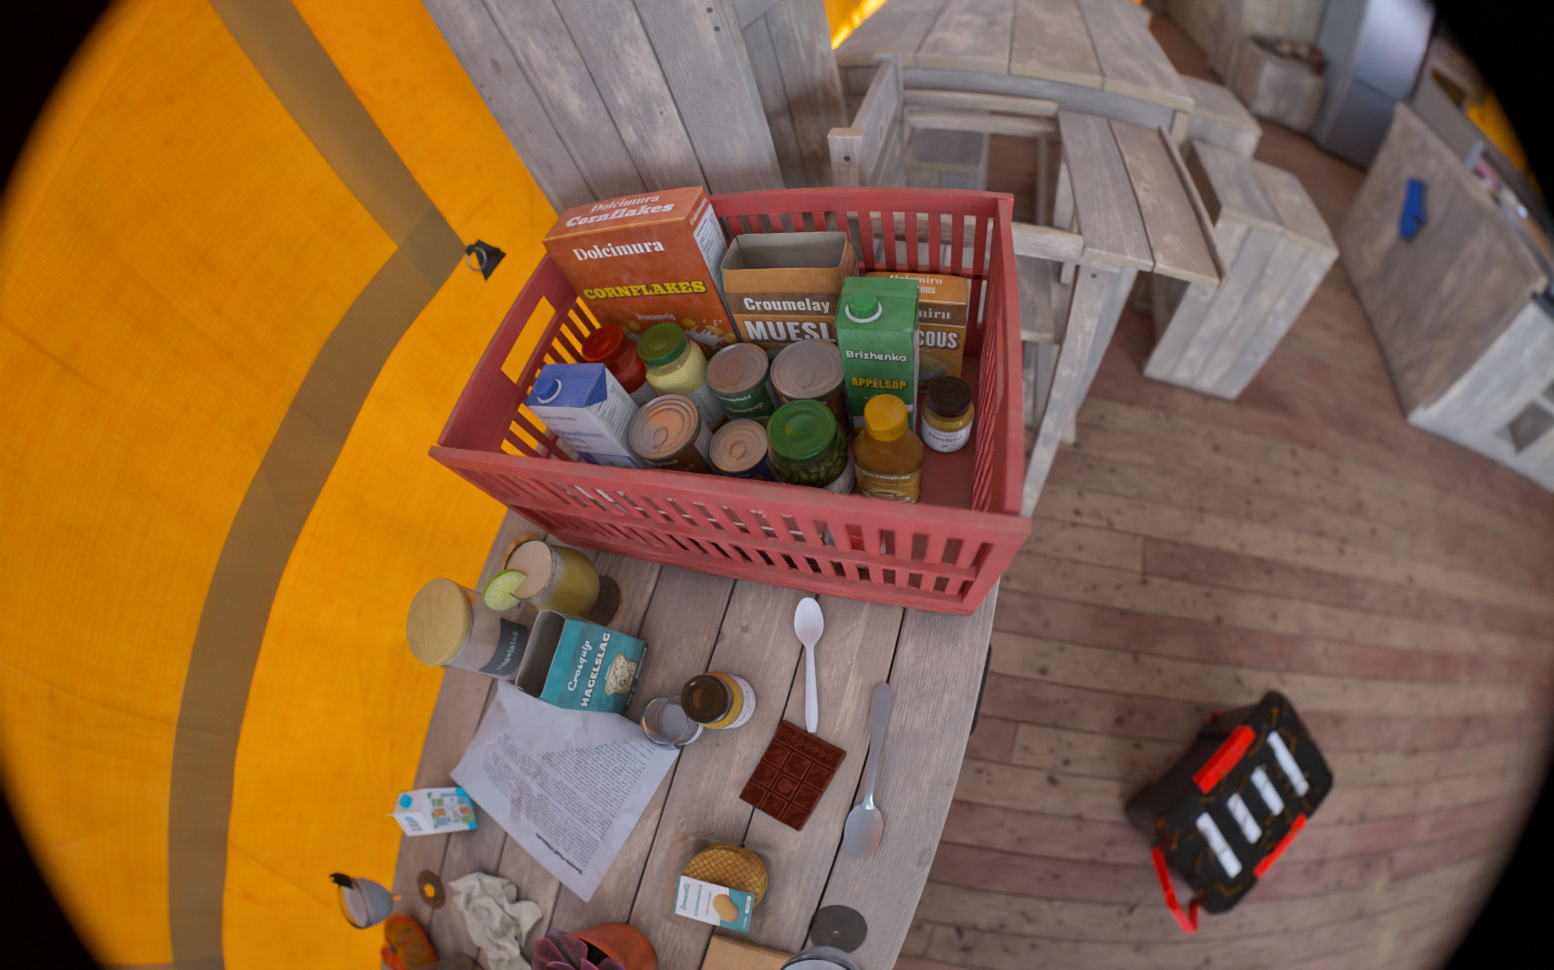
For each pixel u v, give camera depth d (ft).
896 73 2.133
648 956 1.332
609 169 1.999
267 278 1.127
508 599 1.624
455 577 2.314
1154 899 2.733
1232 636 3.518
